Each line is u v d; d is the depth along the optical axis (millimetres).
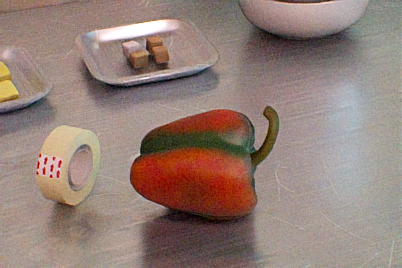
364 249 583
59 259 585
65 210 632
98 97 778
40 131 730
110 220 620
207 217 607
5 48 837
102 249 592
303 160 678
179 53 847
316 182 652
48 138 616
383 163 671
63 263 581
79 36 853
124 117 746
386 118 729
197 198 576
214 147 575
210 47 822
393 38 862
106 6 957
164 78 794
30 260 585
